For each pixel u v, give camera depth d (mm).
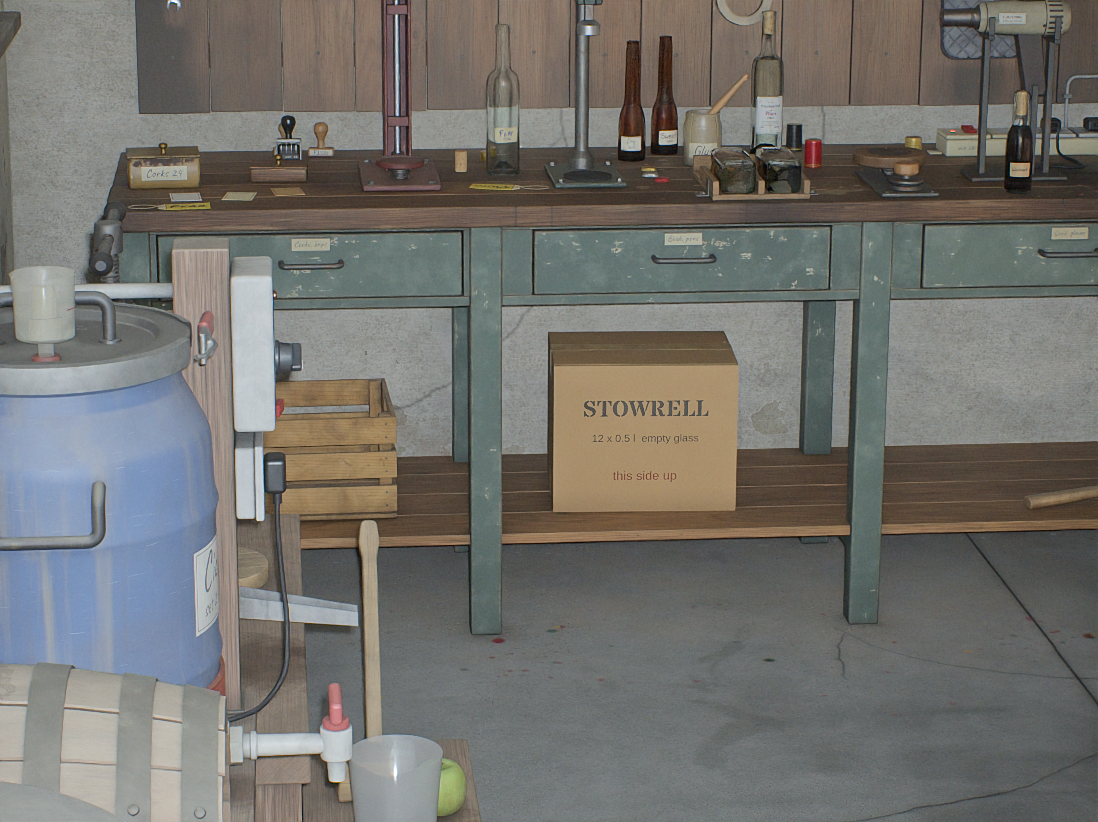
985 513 5537
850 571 5468
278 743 2857
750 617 5536
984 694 5139
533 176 5458
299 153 5567
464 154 5490
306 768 3242
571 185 5339
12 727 2040
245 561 3832
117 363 2623
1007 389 6029
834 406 6001
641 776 4760
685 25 5711
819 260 5293
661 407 5483
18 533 2624
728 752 4865
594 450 5500
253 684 3444
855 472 5412
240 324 2944
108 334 2734
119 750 2039
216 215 5121
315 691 5134
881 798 4675
